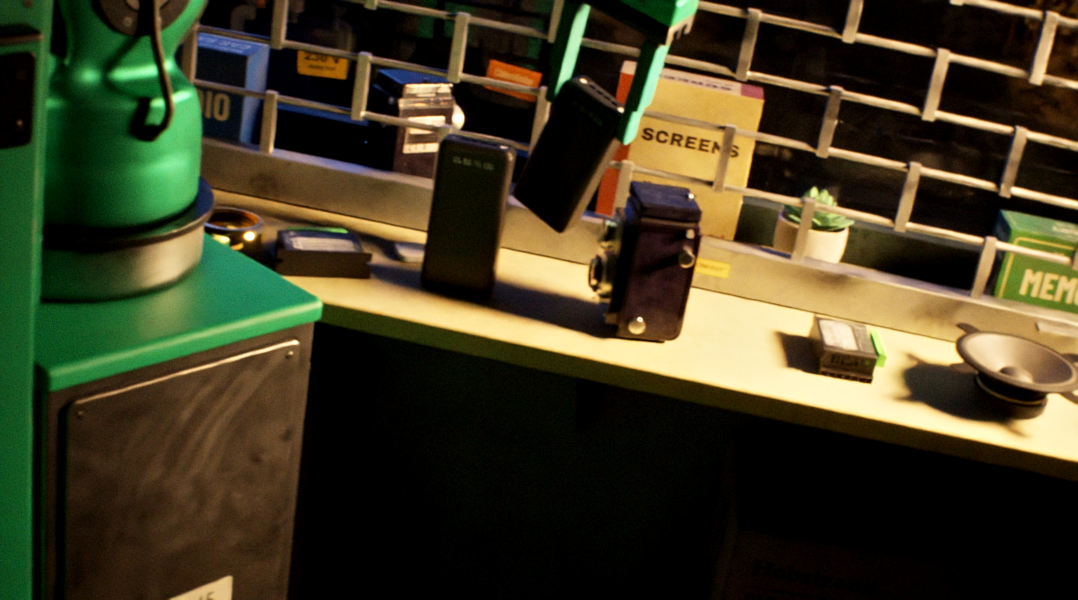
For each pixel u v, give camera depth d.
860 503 1.552
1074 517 1.706
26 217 0.662
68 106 0.804
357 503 1.842
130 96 0.824
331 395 1.606
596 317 1.494
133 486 0.848
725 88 1.633
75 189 0.824
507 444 1.779
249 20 3.222
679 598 1.625
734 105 1.619
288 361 0.910
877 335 1.499
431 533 1.842
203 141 1.640
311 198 1.639
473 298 1.487
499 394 1.756
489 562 1.845
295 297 0.909
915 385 1.468
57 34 0.795
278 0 1.571
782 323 1.562
